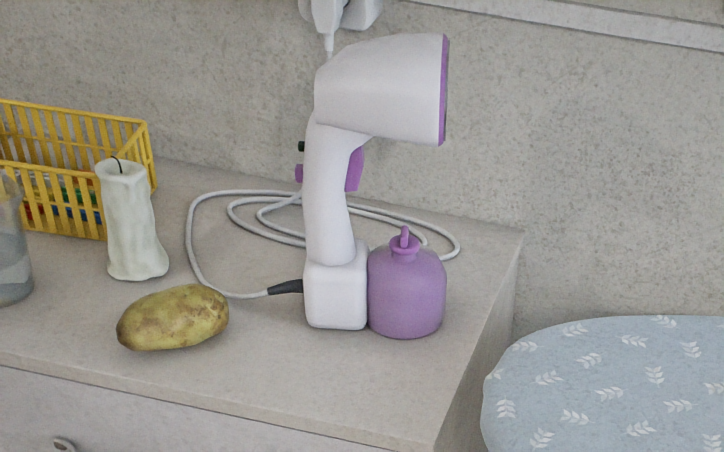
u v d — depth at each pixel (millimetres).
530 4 1041
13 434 1071
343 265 1010
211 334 1011
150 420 1010
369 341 1042
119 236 1052
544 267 1248
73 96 1249
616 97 1093
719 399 952
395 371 1012
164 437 1022
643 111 1096
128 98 1233
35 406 1035
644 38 1036
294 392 979
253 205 1208
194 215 1183
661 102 1086
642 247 1200
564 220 1200
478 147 1166
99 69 1217
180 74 1196
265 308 1069
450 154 1180
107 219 1048
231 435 998
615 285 1241
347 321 1036
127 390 987
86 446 1058
